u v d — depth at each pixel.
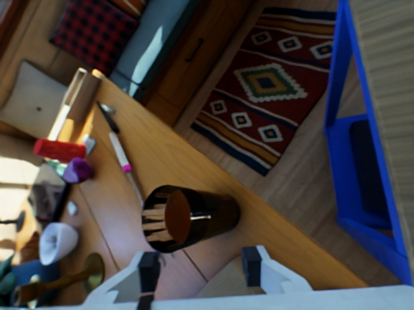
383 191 0.573
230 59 1.318
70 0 1.059
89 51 1.110
